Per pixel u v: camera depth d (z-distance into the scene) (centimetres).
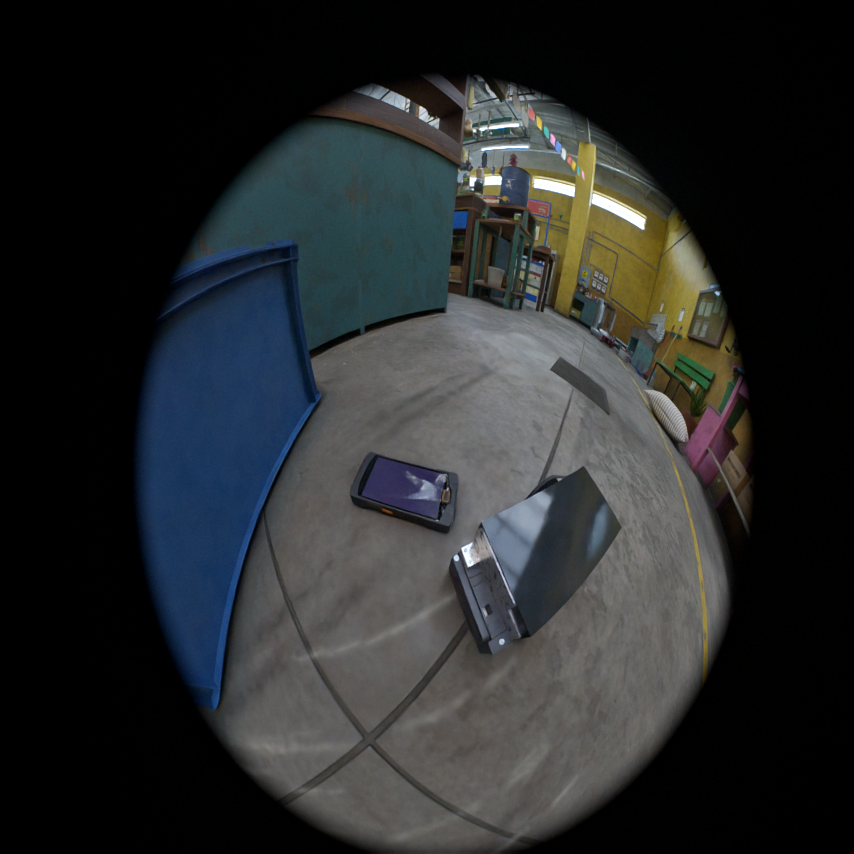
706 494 40.0
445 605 19.8
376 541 23.3
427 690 14.0
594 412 52.2
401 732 10.8
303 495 25.5
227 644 8.7
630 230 147.6
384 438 34.2
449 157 36.6
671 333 124.8
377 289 63.9
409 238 58.7
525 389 51.3
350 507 25.6
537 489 20.2
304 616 16.0
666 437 65.4
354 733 9.6
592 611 18.4
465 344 67.6
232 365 13.2
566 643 16.5
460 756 9.4
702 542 20.8
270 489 24.9
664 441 59.7
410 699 13.5
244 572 15.8
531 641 17.2
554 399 51.0
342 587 19.2
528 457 34.8
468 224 122.4
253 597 14.6
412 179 38.9
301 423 32.9
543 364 68.6
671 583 17.2
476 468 32.0
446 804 5.4
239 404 16.1
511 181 79.9
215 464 12.2
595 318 261.7
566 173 165.9
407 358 55.3
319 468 28.8
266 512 22.3
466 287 167.1
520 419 41.8
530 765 7.6
